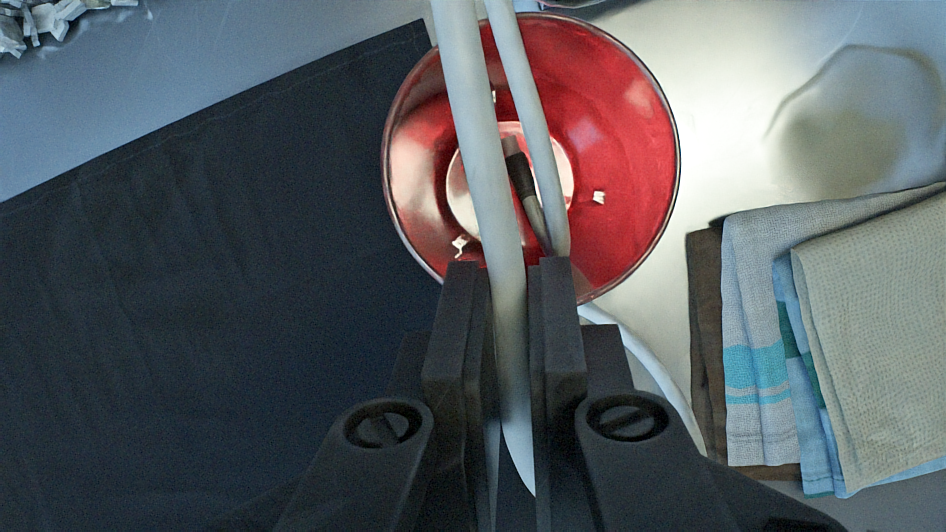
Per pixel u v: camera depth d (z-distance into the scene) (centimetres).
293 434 28.2
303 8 26.8
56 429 28.6
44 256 27.9
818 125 26.4
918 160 26.5
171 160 27.4
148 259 27.8
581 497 8.3
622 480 7.2
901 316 25.3
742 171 26.8
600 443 7.8
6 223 27.9
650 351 26.6
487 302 11.1
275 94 27.0
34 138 27.6
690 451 7.6
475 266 11.9
